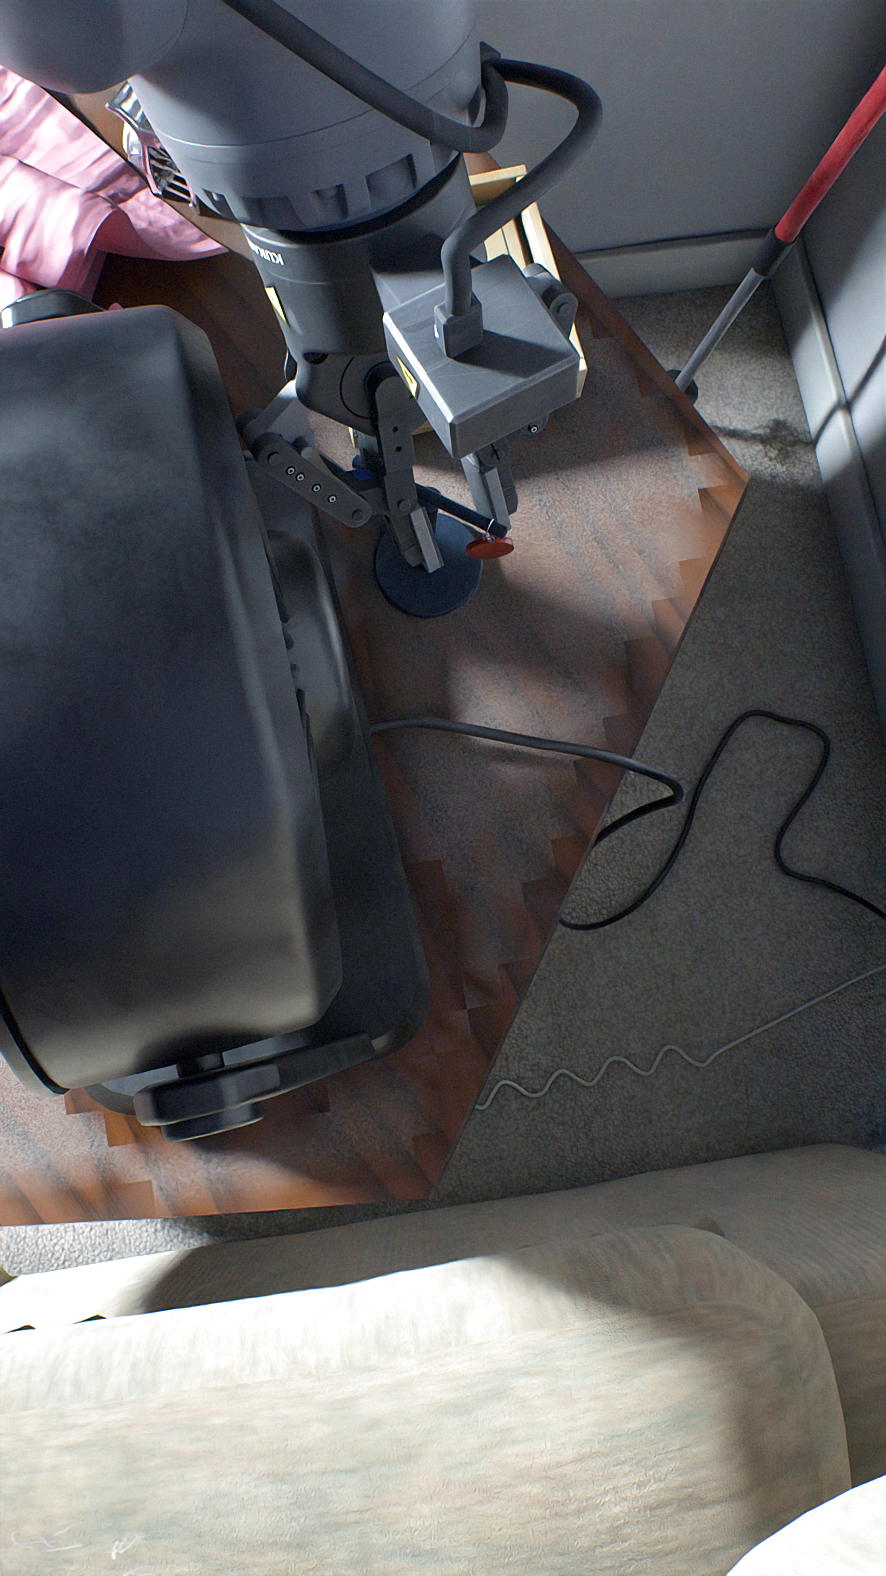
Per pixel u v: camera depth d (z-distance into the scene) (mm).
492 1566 475
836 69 894
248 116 340
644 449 625
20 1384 527
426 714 606
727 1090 1070
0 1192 574
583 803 600
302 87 332
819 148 994
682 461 624
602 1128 1066
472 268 376
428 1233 897
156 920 345
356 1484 483
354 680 588
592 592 615
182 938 351
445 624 612
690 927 1090
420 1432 489
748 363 1166
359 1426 493
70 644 322
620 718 606
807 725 1110
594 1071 1073
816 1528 371
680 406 629
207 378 359
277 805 341
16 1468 496
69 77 309
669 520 620
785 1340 517
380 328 417
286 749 341
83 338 366
